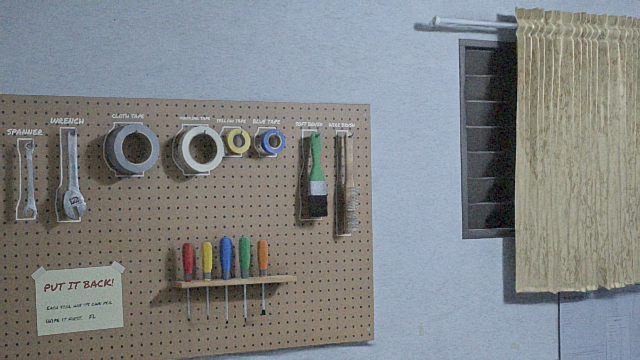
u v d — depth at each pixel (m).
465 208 3.425
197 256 2.966
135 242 2.882
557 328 3.600
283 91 3.126
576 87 3.570
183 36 2.980
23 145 2.744
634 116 3.691
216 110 3.001
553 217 3.541
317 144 3.110
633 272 3.706
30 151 2.721
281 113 3.098
